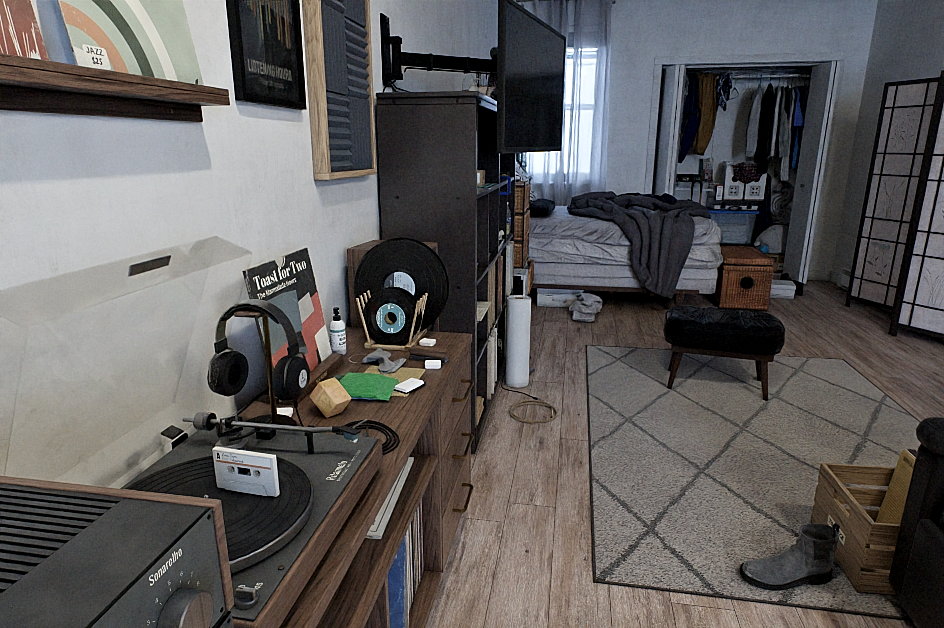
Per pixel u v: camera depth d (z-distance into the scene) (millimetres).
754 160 6378
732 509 2196
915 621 1507
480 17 4561
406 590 1398
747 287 4797
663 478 2400
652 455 2578
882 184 4602
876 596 1772
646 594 1788
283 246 1644
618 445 2663
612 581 1836
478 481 2389
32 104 858
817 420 2905
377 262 1844
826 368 3581
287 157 1642
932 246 3927
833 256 5866
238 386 1226
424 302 1808
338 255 2031
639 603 1753
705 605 1746
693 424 2864
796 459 2545
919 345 4011
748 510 2189
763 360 3084
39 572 478
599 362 3680
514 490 2327
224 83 1336
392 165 2313
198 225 1268
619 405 3073
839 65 5190
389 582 1367
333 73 1827
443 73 3436
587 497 2281
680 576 1855
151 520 544
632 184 6015
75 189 953
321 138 1771
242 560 738
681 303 4675
